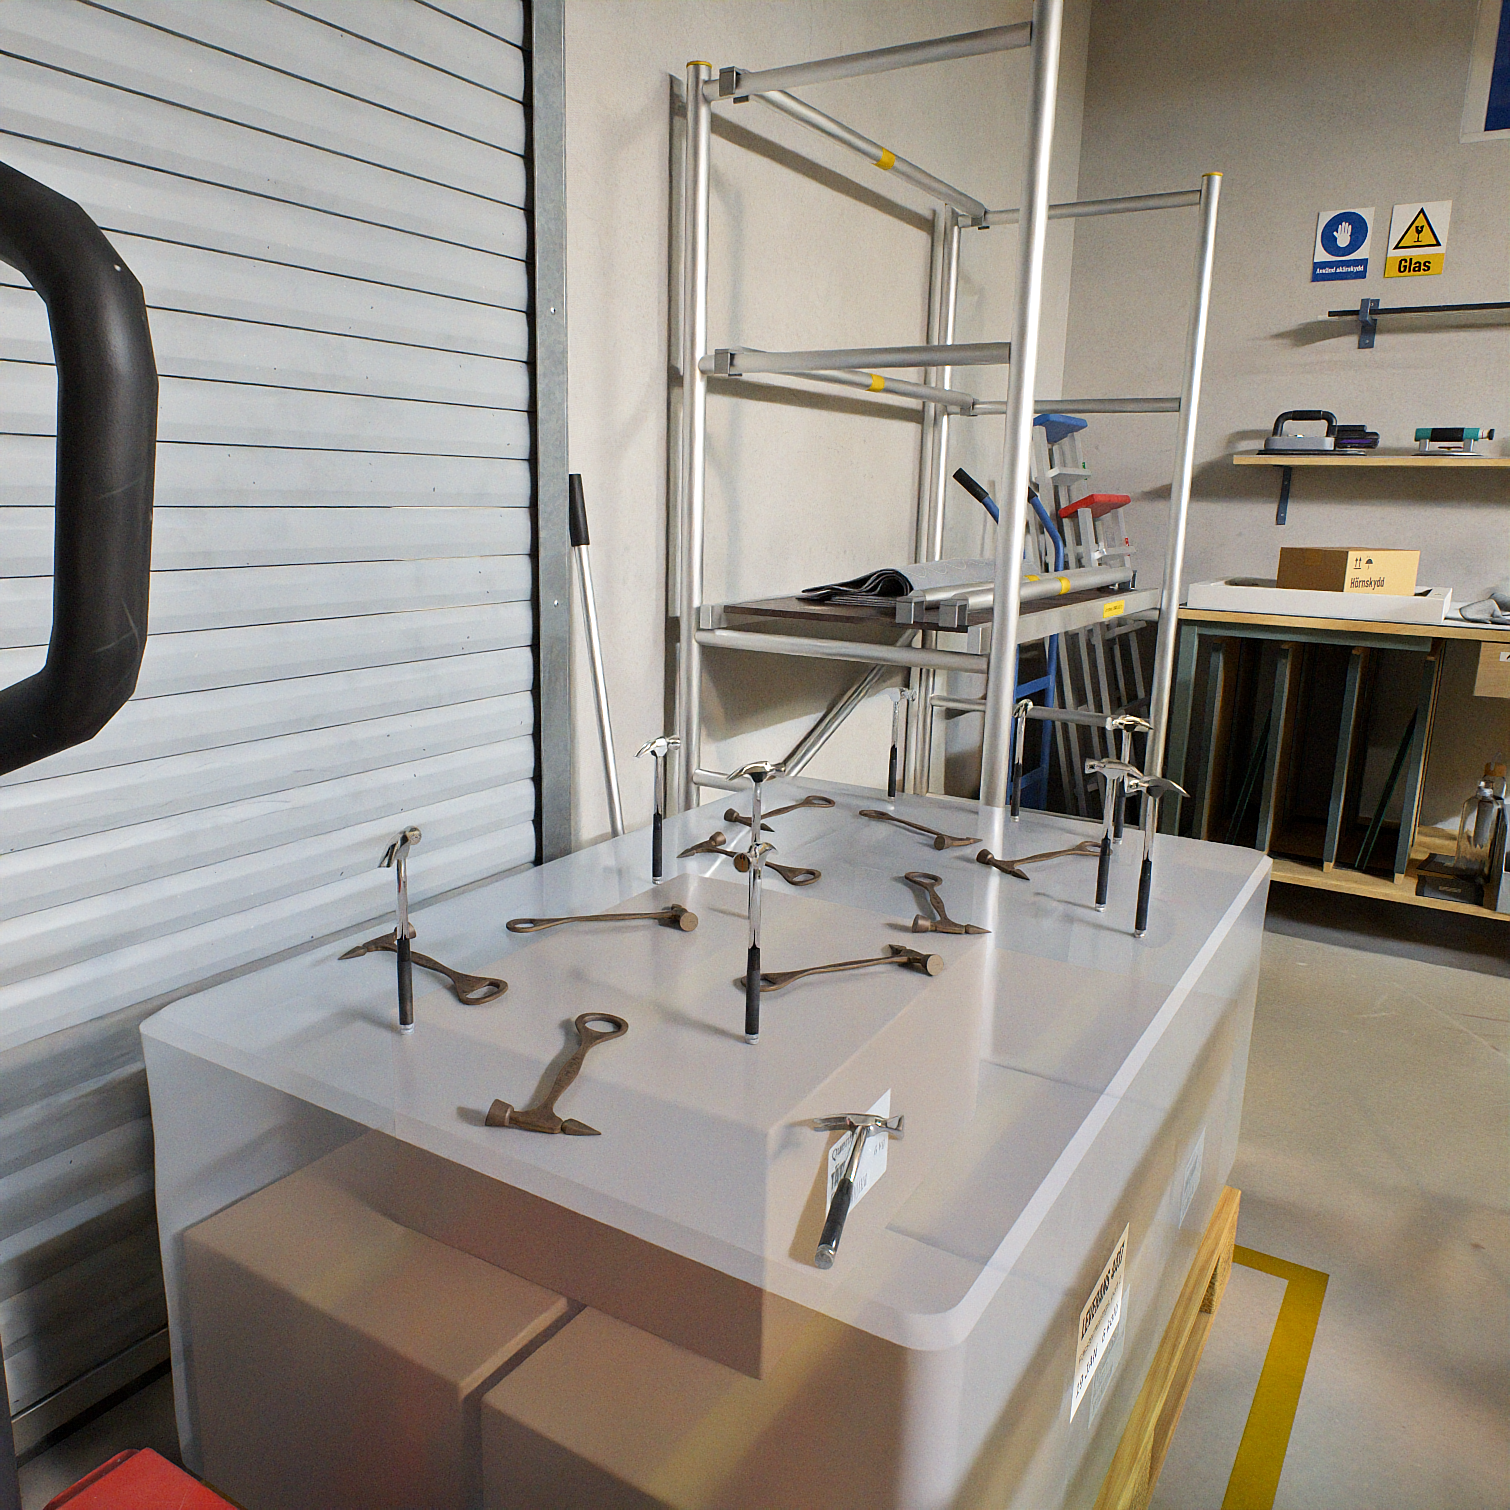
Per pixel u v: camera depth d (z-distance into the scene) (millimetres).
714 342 2384
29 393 1256
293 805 1607
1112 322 4037
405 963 1037
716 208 2330
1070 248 4045
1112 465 4116
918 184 2727
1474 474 3570
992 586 2355
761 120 2418
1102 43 3907
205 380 1437
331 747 1647
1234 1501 1408
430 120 1652
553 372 1883
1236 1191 1784
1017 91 3490
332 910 1686
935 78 3039
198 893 1503
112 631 419
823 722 2994
